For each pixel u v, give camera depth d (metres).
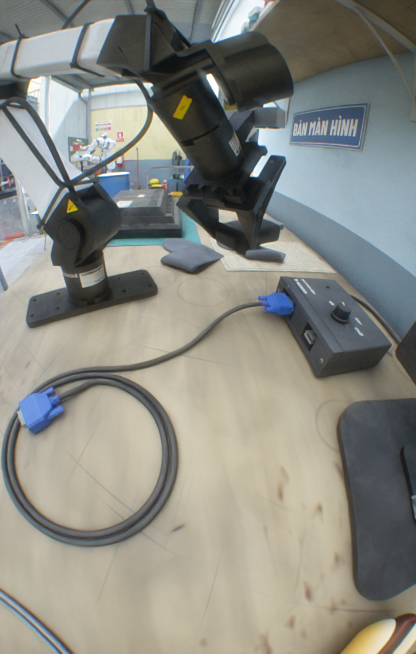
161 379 0.221
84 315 0.284
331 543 0.102
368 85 0.224
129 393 0.202
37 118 0.109
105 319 0.282
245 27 0.317
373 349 0.214
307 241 0.588
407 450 0.142
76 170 0.211
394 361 0.258
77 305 0.281
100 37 0.081
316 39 0.184
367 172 0.327
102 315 0.288
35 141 0.164
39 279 0.349
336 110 0.343
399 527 0.090
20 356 0.217
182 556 0.101
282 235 0.620
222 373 0.233
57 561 0.077
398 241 0.293
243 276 0.398
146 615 0.059
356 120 0.300
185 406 0.200
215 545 0.109
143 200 0.561
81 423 0.173
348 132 0.336
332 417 0.195
